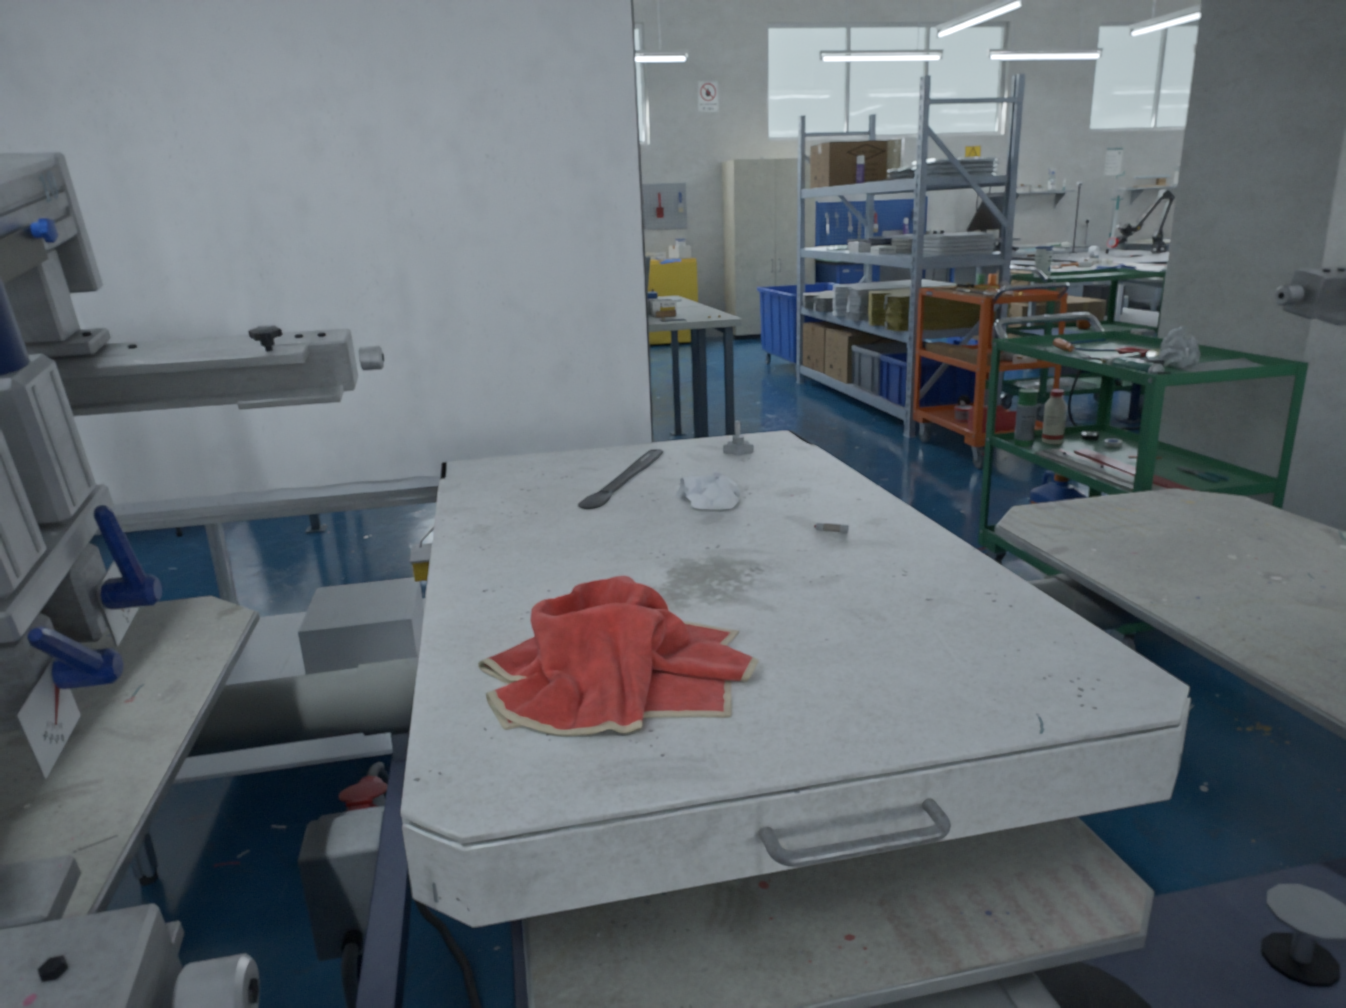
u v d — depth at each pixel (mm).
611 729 679
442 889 592
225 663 1073
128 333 1616
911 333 5284
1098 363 2607
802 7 9362
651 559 1010
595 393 1811
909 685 723
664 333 9601
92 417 1649
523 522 1152
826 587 916
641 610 759
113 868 735
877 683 728
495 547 1068
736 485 1186
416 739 677
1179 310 3061
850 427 5760
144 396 1195
